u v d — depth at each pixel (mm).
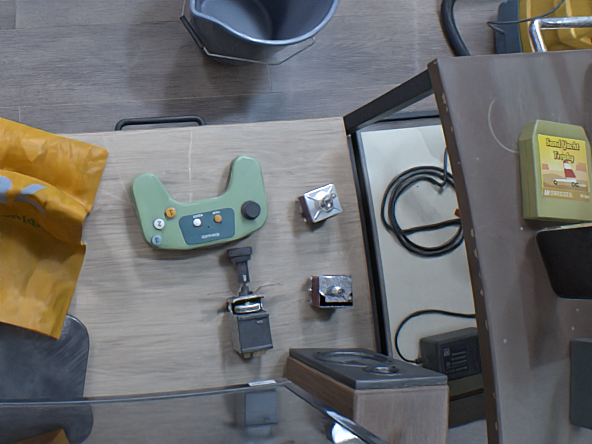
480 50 1196
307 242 566
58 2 1254
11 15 1244
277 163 599
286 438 310
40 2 1254
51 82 1184
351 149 695
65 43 1217
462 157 438
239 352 503
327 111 1149
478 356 549
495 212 418
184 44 1212
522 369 367
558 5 949
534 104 453
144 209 558
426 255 634
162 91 1173
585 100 453
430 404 357
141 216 556
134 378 520
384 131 699
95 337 536
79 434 356
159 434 346
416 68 1182
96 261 565
